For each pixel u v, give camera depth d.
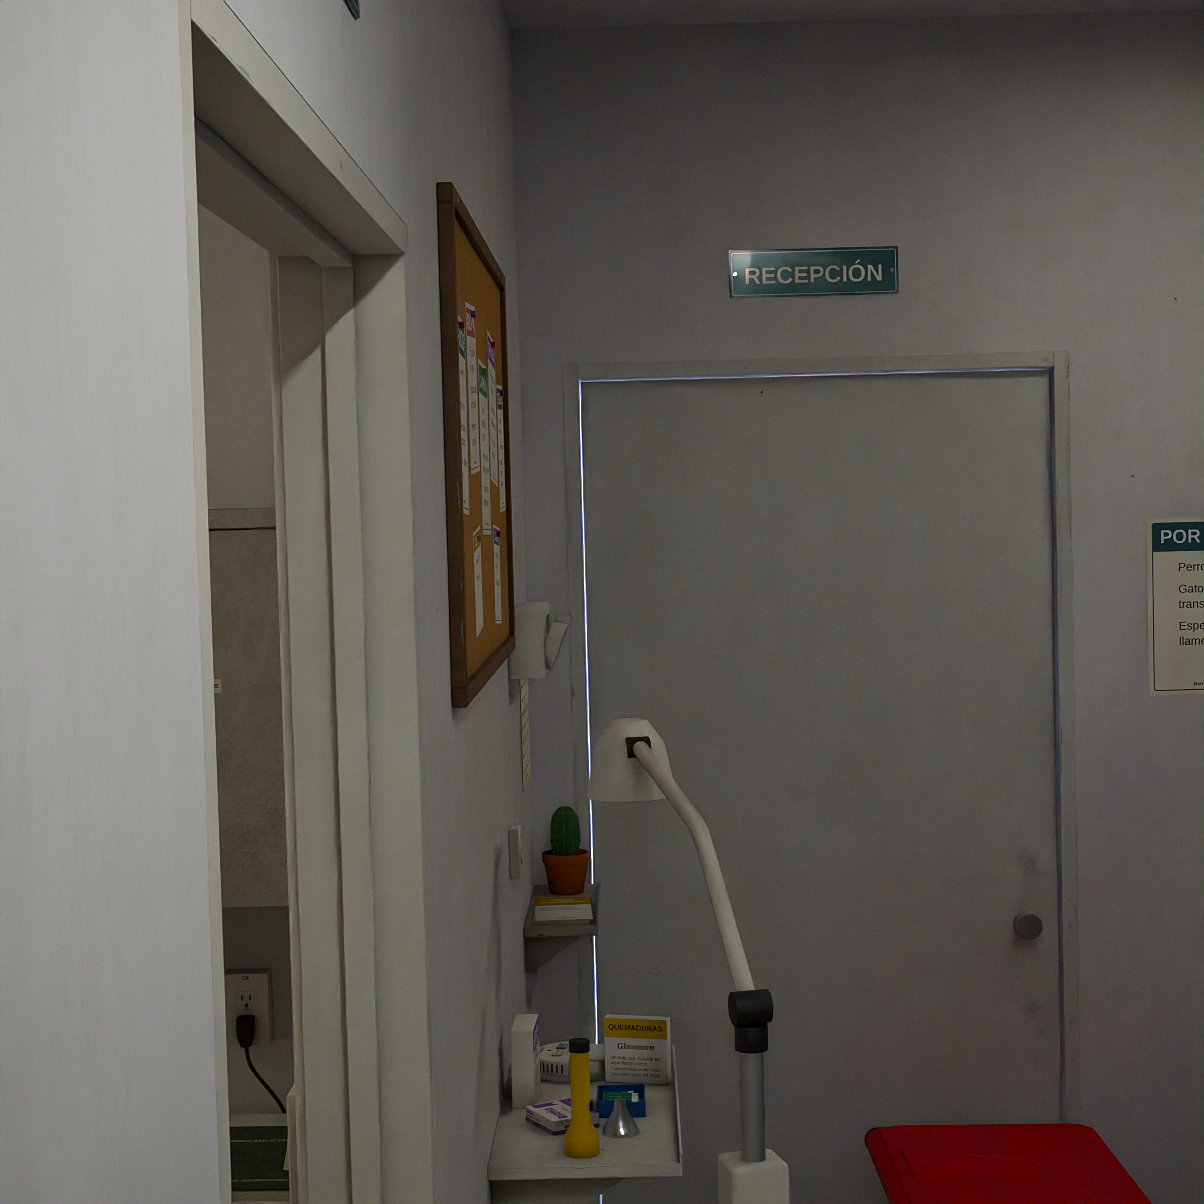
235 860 3.143
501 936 3.060
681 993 4.061
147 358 0.901
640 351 3.982
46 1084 0.722
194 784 0.975
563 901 3.781
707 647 4.027
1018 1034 4.055
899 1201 3.573
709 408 4.005
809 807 4.040
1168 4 3.889
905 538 4.012
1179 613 3.989
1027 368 4.006
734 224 3.968
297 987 2.001
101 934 0.801
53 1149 0.729
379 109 1.785
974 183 3.958
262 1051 3.398
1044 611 4.015
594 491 4.016
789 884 4.047
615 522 4.018
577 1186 2.730
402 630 1.977
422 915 1.990
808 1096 4.067
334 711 1.982
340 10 1.552
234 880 3.145
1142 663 3.997
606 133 3.963
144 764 0.877
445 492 2.322
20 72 0.722
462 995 2.380
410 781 1.984
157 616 0.908
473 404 2.627
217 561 3.122
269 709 3.131
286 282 1.963
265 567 3.121
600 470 4.014
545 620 3.426
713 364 3.977
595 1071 3.070
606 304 3.978
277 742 3.134
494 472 2.996
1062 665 3.996
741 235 3.968
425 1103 1.999
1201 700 3.999
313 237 1.733
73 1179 0.753
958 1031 4.057
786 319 3.975
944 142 3.955
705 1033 4.064
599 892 3.844
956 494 4.006
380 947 1.992
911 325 3.972
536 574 4.005
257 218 1.699
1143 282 3.962
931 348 3.974
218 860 1.026
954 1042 4.058
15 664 0.699
